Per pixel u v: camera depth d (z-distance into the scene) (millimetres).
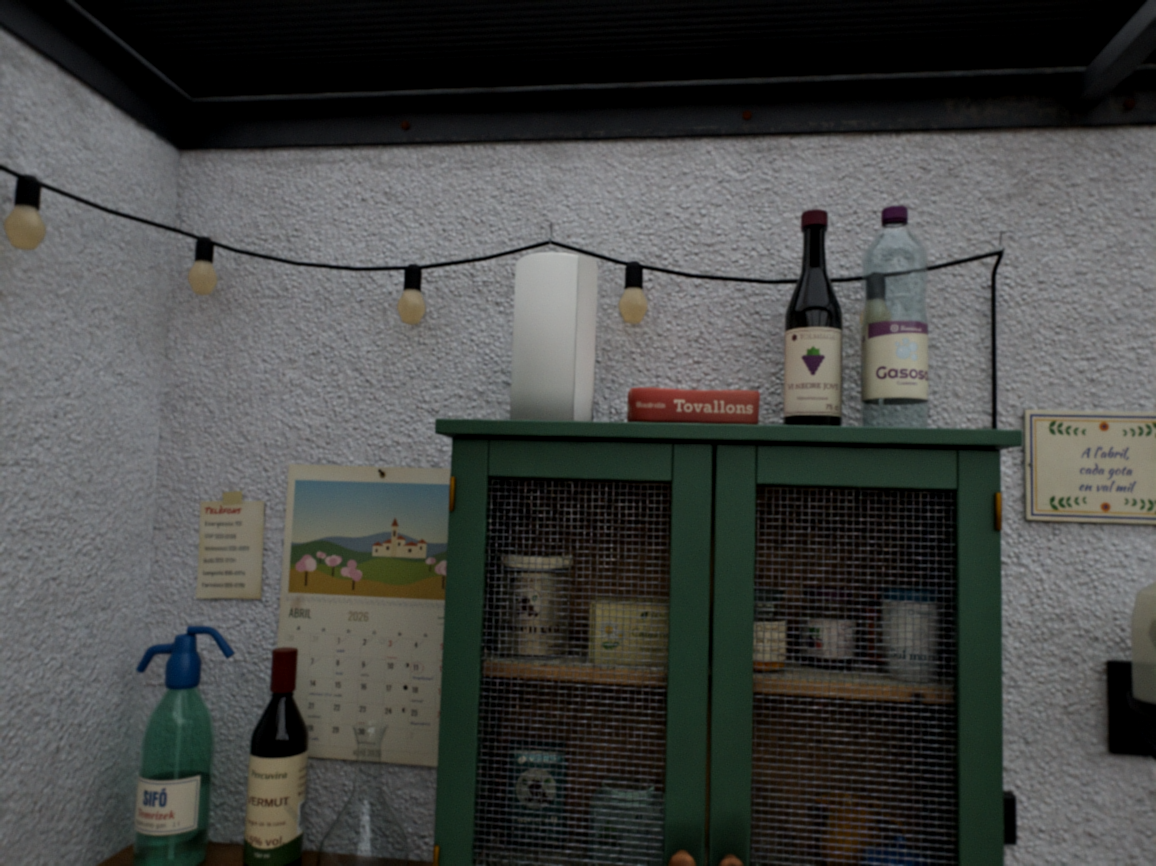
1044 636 1105
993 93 1165
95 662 1168
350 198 1288
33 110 1038
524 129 1251
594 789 1156
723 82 1178
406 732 1198
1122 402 1118
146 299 1261
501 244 1251
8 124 1001
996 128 1163
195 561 1272
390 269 1219
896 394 1014
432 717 1195
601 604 1007
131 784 1249
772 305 1189
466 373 1241
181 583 1272
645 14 1030
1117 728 1072
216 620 1259
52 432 1079
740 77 1175
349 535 1236
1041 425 1120
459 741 946
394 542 1226
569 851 928
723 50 1106
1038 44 1068
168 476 1289
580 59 1140
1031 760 1095
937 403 1148
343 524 1239
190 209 1322
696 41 1087
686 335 1201
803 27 1047
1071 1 977
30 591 1049
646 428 934
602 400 1210
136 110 1215
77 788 1137
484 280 1248
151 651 1164
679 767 912
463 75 1194
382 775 1206
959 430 889
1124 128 1146
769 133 1202
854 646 1021
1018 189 1157
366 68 1183
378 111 1285
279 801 1096
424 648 1206
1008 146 1165
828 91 1188
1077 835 1080
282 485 1264
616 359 1212
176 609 1269
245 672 1248
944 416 1145
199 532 1272
